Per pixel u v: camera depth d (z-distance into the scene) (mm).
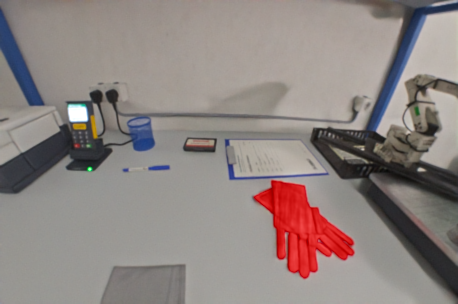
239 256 286
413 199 322
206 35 534
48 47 487
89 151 442
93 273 231
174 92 629
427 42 573
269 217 365
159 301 211
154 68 574
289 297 230
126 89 591
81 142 440
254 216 366
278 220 351
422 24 496
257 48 569
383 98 666
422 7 475
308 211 365
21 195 338
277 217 355
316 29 542
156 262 262
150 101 637
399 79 606
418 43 575
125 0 451
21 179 346
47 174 410
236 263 275
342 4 500
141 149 544
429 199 323
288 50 578
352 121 738
